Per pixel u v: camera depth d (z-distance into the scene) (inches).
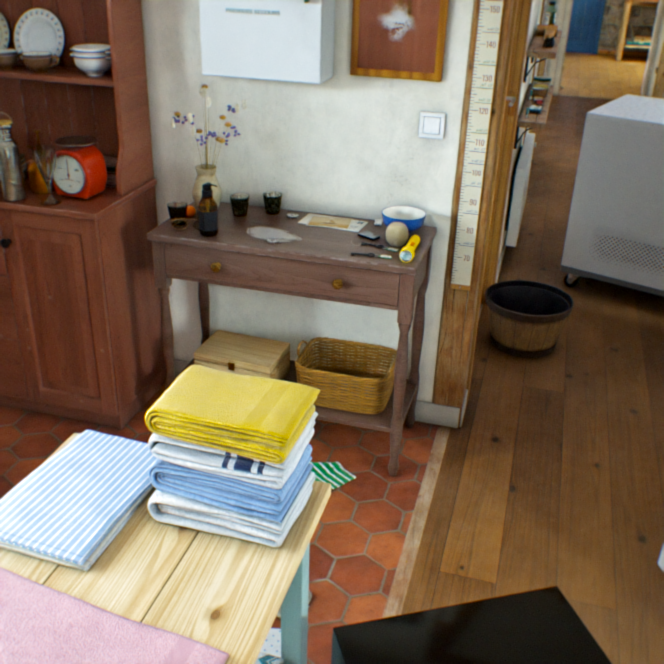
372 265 97.02
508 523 103.01
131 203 112.38
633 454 117.25
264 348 116.98
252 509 52.78
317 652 84.09
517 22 138.24
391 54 100.57
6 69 110.12
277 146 110.90
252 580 50.87
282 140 110.32
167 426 51.71
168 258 105.50
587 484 110.65
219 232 104.91
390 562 96.20
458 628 60.73
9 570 51.13
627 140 151.39
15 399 123.58
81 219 104.38
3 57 108.53
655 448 118.75
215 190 109.55
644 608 90.67
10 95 117.80
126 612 48.28
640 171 152.03
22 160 113.39
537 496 108.05
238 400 52.72
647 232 155.39
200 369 56.04
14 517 54.50
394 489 108.63
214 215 102.13
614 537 101.14
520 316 137.35
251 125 110.63
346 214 112.43
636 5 471.10
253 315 123.96
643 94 360.90
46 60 107.95
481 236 108.09
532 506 106.16
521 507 105.92
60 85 114.84
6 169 104.77
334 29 101.96
